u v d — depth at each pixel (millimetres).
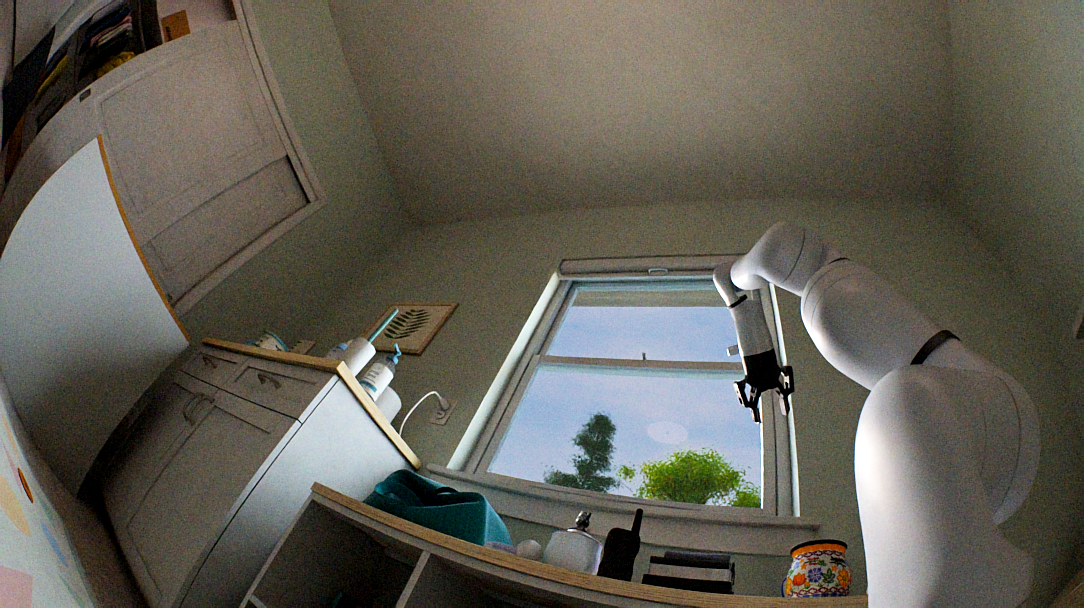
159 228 1320
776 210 1977
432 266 2375
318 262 2250
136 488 660
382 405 1158
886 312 254
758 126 1890
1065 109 421
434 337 1754
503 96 2214
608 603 460
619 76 1962
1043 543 314
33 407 329
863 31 1390
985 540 74
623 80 1970
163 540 530
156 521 575
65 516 279
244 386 956
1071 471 376
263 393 906
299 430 794
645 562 810
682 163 2156
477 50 2072
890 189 1803
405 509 688
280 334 1995
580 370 1576
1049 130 606
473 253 2378
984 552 71
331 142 2284
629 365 1474
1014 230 1025
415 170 2723
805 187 1993
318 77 2116
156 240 1334
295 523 648
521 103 2213
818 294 331
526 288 1908
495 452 1286
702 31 1690
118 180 1074
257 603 494
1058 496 375
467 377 1487
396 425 1354
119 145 1038
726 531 807
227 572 548
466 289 2039
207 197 1558
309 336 2054
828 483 825
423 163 2667
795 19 1495
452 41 2070
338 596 654
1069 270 627
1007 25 617
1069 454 430
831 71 1580
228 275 1680
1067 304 647
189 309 1475
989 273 1156
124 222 723
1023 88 706
